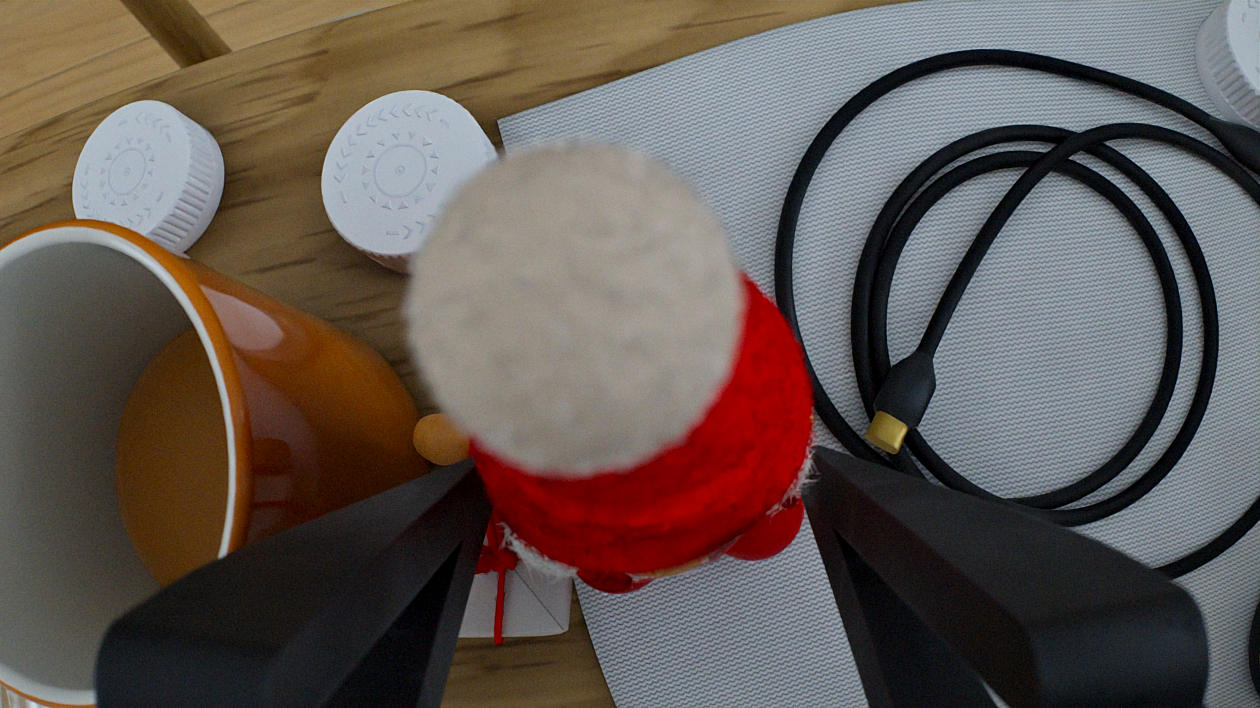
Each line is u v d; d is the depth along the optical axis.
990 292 0.205
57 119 0.235
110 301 0.158
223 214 0.224
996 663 0.076
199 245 0.224
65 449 0.169
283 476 0.128
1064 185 0.207
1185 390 0.198
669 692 0.199
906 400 0.190
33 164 0.233
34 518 0.154
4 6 1.119
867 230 0.209
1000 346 0.203
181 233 0.216
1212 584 0.191
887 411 0.190
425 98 0.203
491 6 0.225
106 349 0.172
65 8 1.103
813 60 0.215
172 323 0.183
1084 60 0.210
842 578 0.125
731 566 0.202
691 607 0.201
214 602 0.079
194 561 0.183
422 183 0.201
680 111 0.216
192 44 0.470
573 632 0.204
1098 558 0.082
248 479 0.117
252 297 0.146
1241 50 0.188
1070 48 0.210
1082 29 0.211
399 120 0.203
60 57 1.092
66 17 1.101
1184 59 0.208
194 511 0.185
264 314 0.144
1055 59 0.206
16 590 0.138
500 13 0.225
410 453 0.193
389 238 0.200
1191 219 0.203
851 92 0.213
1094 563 0.081
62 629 0.140
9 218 0.232
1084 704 0.067
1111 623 0.070
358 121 0.204
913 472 0.193
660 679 0.200
